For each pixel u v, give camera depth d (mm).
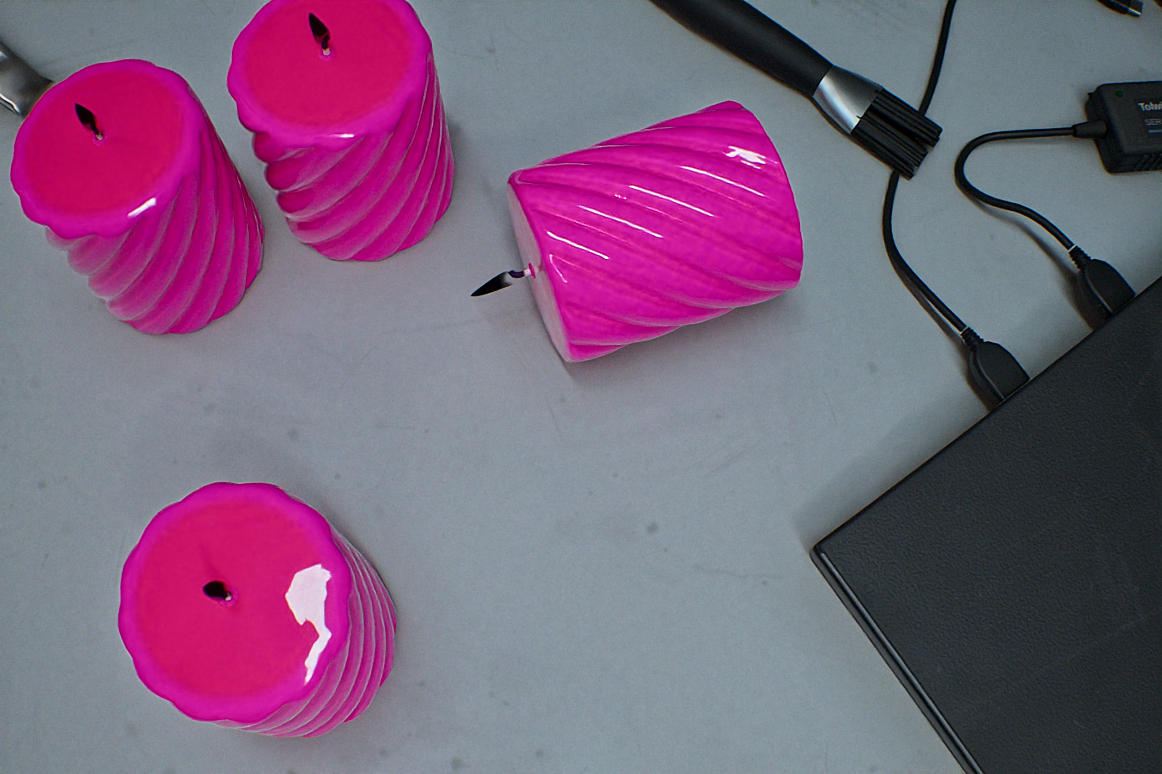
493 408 430
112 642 403
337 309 443
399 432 428
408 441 426
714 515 417
